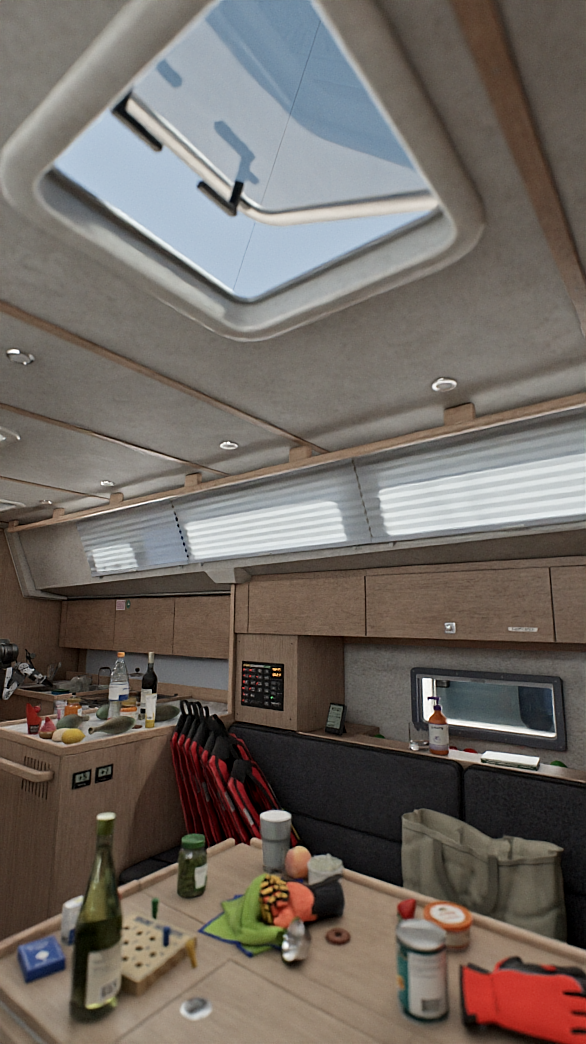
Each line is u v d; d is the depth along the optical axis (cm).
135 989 91.3
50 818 182.0
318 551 214.3
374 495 189.9
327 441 183.0
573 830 154.9
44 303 103.7
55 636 390.1
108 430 173.9
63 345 119.7
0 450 195.7
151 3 51.9
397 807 187.9
